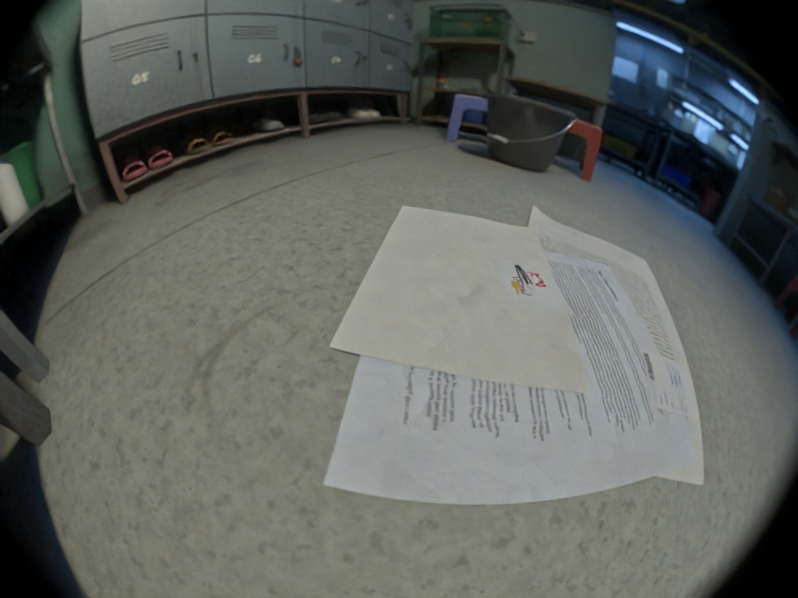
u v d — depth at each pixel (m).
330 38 0.767
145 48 0.299
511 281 0.255
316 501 0.112
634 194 0.846
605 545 0.068
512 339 0.198
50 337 0.164
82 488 0.068
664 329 0.201
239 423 0.144
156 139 0.765
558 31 0.758
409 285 0.247
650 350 0.180
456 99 0.914
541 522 0.094
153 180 0.771
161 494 0.094
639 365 0.169
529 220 0.374
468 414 0.153
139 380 0.155
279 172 0.579
